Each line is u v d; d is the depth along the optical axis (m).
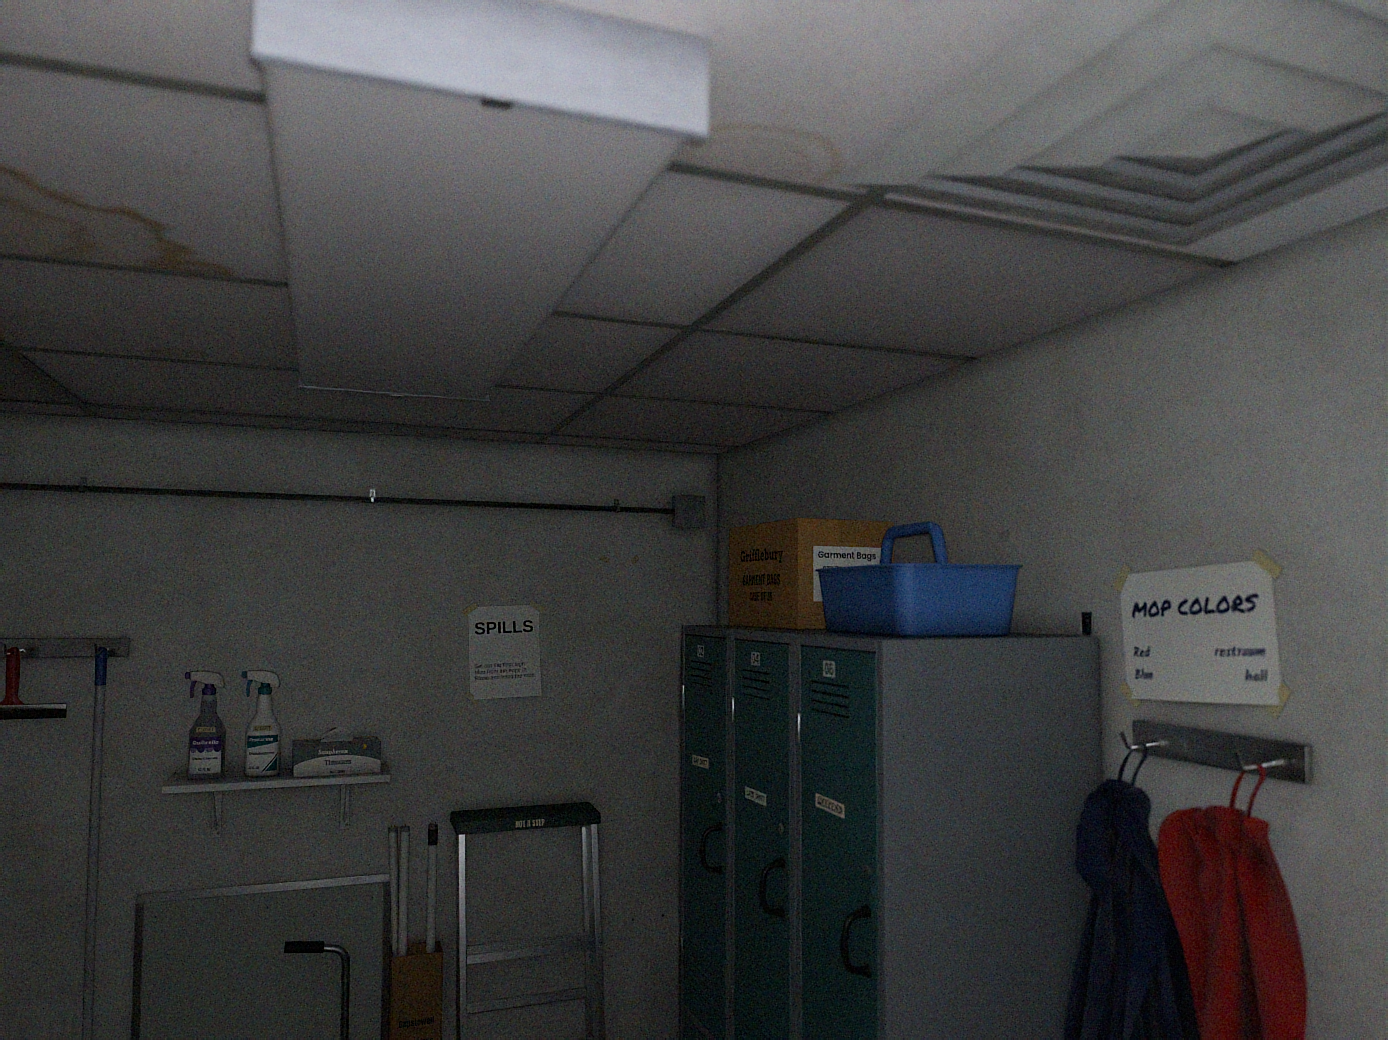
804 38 0.846
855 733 1.539
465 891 2.733
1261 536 1.346
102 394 2.354
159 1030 2.568
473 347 1.557
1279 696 1.310
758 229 1.290
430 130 0.834
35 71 0.895
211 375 2.139
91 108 0.965
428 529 2.922
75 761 2.549
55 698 2.543
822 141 1.040
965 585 1.604
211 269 1.446
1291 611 1.299
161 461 2.676
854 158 1.080
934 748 1.492
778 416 2.603
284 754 2.734
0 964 2.454
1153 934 1.389
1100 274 1.457
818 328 1.759
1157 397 1.527
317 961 2.721
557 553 3.058
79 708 2.561
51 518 2.570
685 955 2.215
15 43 0.848
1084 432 1.675
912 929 1.455
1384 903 1.167
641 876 3.078
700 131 0.834
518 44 0.781
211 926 2.632
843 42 0.852
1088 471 1.664
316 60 0.724
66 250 1.363
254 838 2.690
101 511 2.614
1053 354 1.754
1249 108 0.896
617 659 3.102
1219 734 1.385
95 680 2.499
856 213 1.228
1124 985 1.394
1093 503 1.650
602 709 3.073
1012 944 1.517
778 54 0.871
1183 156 0.983
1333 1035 1.219
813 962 1.643
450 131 0.835
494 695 2.951
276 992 2.677
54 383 2.203
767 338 1.819
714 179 1.136
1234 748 1.361
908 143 1.025
